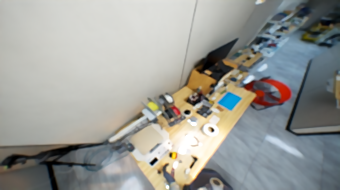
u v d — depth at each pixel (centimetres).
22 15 26.2
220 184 70.9
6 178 100.1
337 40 406.3
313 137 171.5
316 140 168.2
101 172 135.9
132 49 54.5
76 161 144.0
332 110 144.9
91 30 37.5
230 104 137.7
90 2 32.3
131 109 103.8
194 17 67.9
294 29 395.2
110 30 41.5
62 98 48.7
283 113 203.4
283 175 136.3
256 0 112.4
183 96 146.7
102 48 44.4
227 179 132.7
